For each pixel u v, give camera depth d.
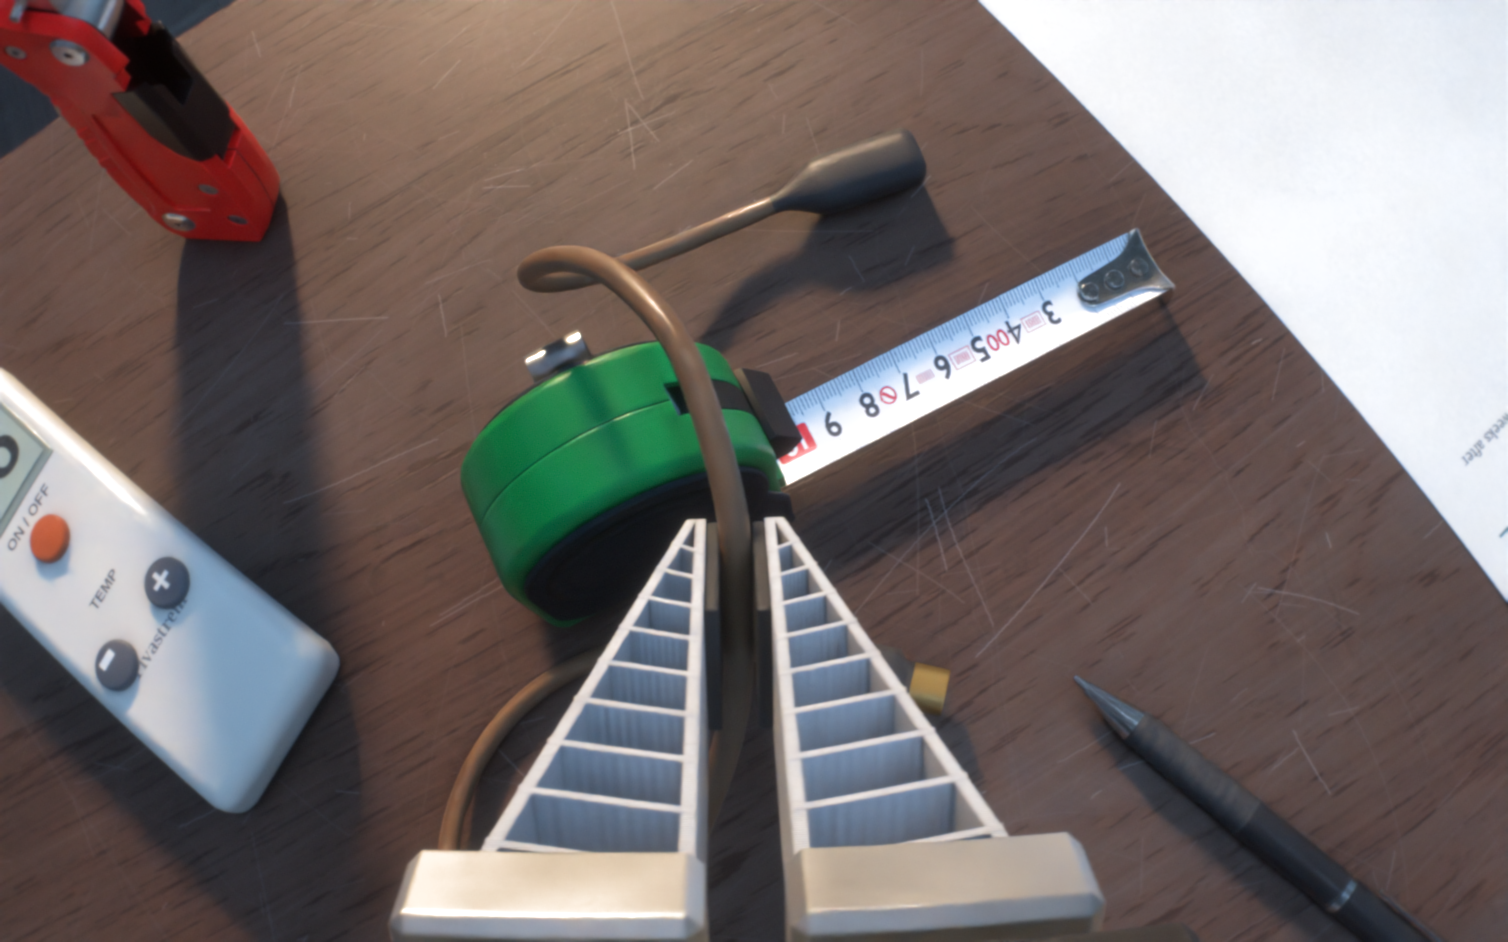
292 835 0.289
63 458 0.303
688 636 0.160
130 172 0.299
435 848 0.286
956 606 0.293
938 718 0.286
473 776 0.284
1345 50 0.327
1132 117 0.325
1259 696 0.280
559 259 0.224
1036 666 0.287
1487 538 0.285
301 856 0.287
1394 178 0.315
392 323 0.325
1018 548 0.295
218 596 0.289
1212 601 0.288
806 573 0.181
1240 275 0.310
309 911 0.283
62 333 0.335
